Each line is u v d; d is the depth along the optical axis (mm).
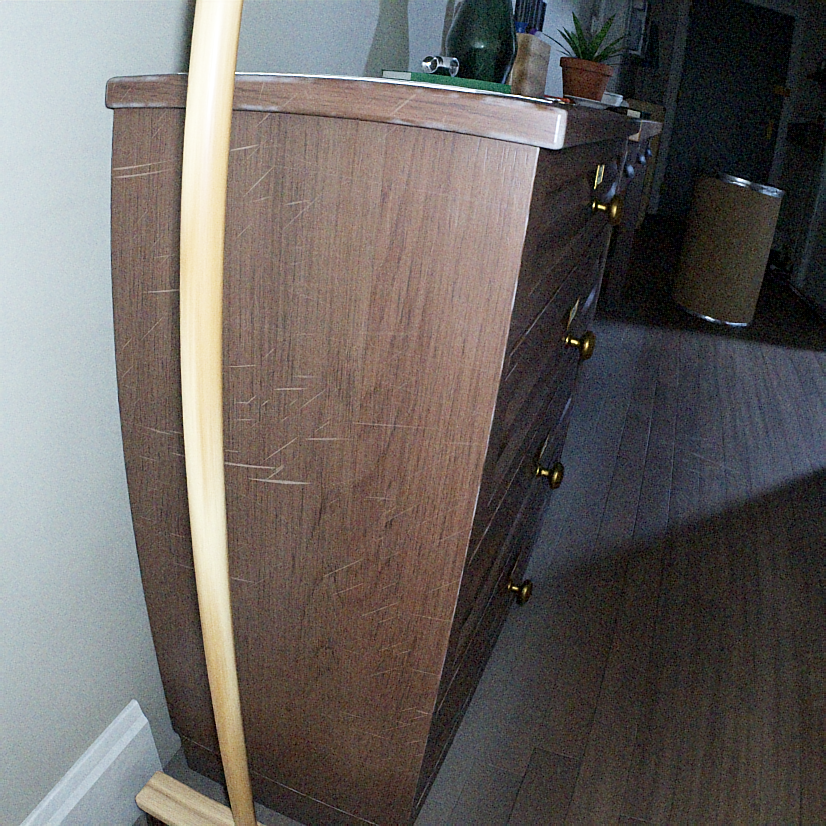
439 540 487
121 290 496
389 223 401
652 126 1427
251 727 689
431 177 380
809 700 1005
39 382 470
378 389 452
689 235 2840
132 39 435
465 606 568
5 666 486
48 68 372
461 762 879
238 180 422
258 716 673
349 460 485
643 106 4214
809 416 2096
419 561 502
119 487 603
